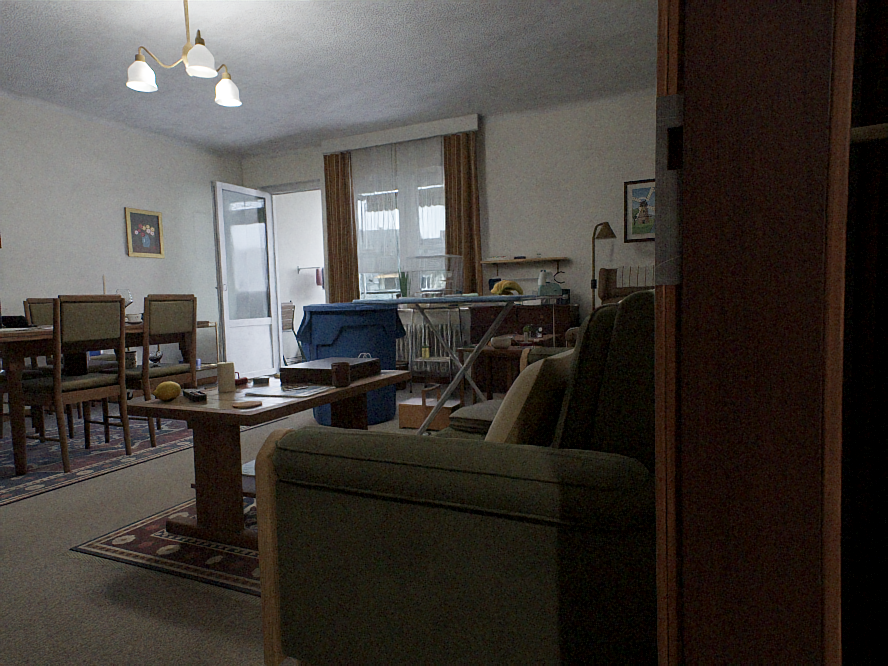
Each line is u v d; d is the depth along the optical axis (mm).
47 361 4625
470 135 5266
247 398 2164
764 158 501
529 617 983
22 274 4595
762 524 523
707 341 531
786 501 514
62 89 4486
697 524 547
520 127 5219
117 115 5100
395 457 1071
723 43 509
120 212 5326
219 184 5964
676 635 575
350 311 3829
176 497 2623
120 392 3337
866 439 1297
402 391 5357
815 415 499
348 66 4107
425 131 5441
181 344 3943
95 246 5116
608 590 921
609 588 920
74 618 1653
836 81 481
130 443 3363
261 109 4985
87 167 5056
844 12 476
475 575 1022
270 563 1222
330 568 1163
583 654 947
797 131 490
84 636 1563
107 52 3839
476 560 1019
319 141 6014
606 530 919
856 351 1292
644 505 894
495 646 1015
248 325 6339
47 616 1671
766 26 495
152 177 5624
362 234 5946
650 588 893
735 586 537
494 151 5342
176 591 1777
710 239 524
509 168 5292
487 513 1006
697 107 521
